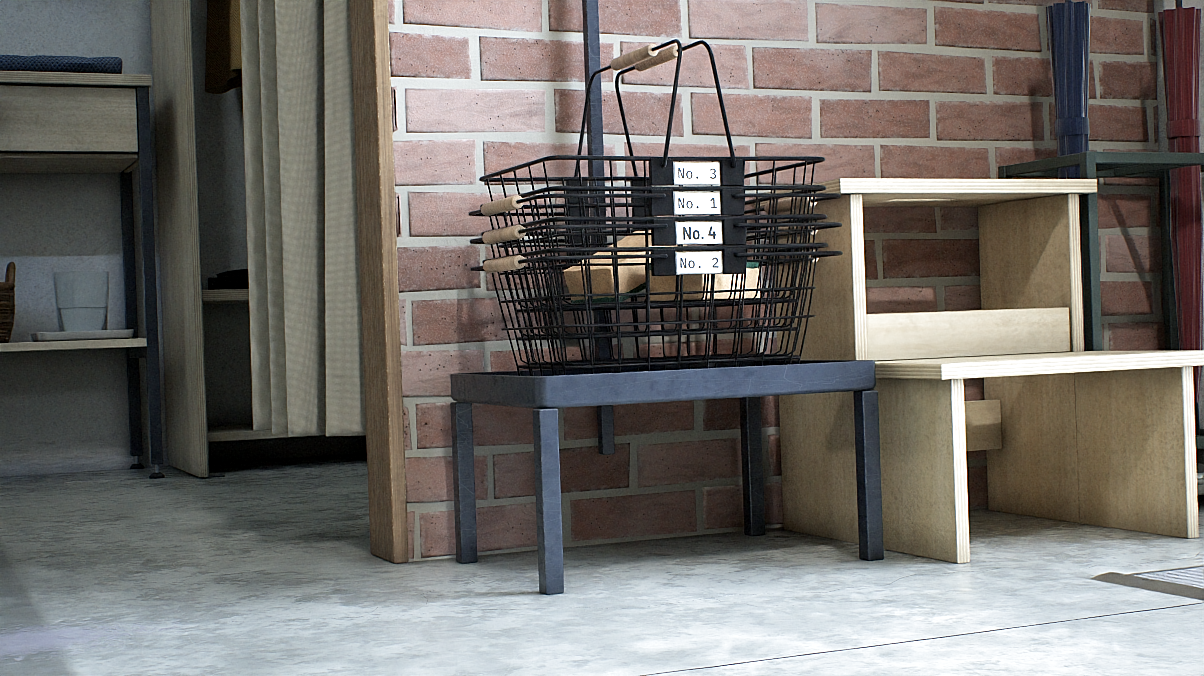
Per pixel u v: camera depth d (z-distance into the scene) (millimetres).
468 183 2091
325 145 2148
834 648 1415
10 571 2103
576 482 2144
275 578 1955
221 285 3699
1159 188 2510
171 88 3587
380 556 2095
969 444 2315
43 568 2120
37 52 3735
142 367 3820
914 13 2361
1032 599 1622
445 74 2079
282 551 2204
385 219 2039
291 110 2186
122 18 3810
